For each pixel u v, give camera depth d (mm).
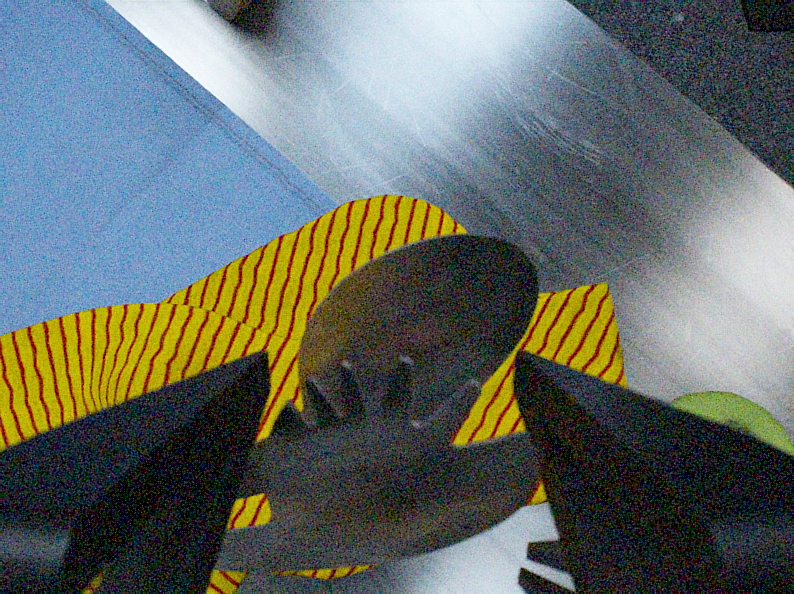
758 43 1245
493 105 311
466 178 306
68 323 291
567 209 304
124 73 310
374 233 298
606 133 310
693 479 80
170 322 286
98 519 75
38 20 313
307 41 314
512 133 309
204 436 108
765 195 307
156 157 304
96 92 308
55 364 288
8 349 288
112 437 92
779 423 264
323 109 309
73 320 291
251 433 134
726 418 267
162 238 299
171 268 297
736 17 1251
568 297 286
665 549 81
